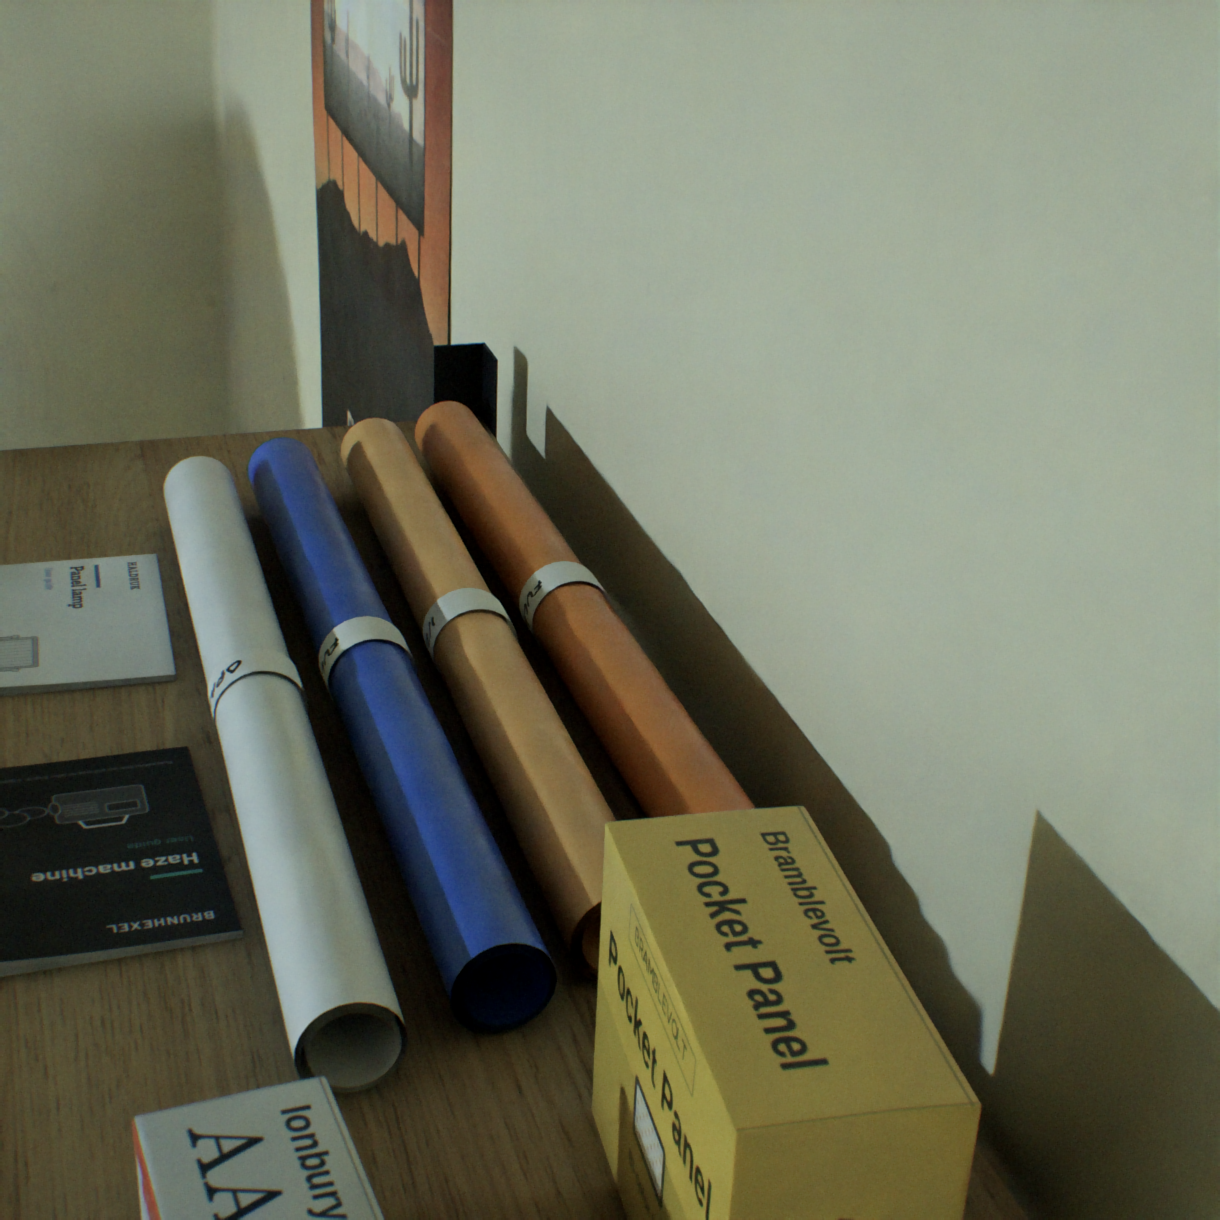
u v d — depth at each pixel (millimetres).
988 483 669
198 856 807
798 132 797
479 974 741
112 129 2695
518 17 1193
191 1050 702
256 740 824
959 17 656
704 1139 528
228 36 2596
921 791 744
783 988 552
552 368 1195
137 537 1098
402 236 1581
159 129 2714
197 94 2708
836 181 765
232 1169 569
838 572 801
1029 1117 685
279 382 2435
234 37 2535
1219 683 548
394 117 1568
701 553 962
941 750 724
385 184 1627
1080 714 624
